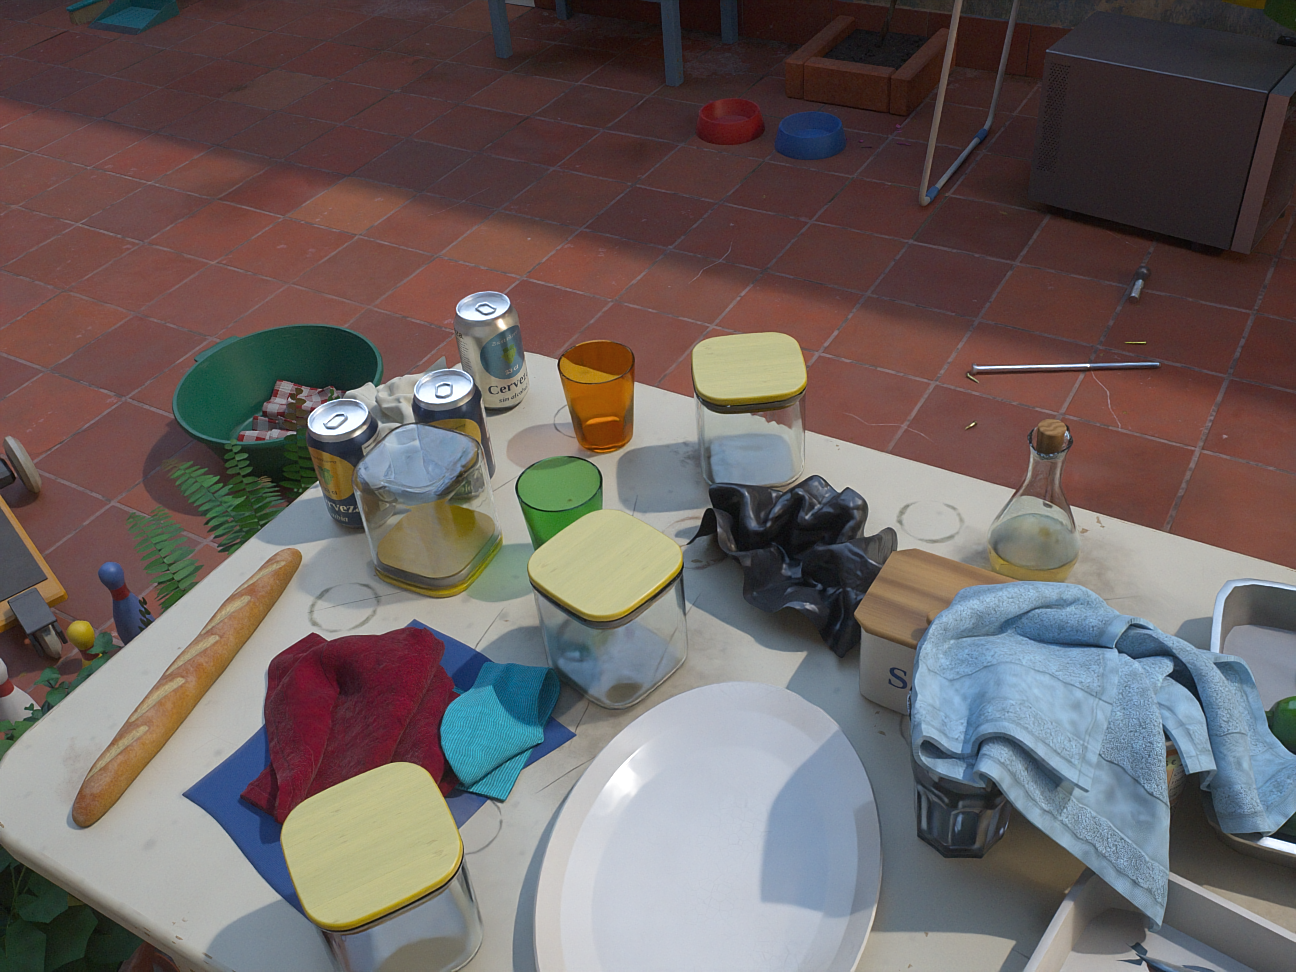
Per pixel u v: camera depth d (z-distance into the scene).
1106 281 2.734
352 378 2.542
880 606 0.945
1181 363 2.485
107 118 3.827
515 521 1.195
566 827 0.902
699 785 0.940
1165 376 2.456
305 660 1.026
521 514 1.202
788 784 0.935
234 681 1.063
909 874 0.878
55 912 1.185
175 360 2.756
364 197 3.296
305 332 2.547
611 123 3.542
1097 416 2.375
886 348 2.597
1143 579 1.078
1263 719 0.925
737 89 3.656
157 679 1.071
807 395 2.492
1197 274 2.727
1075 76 2.735
